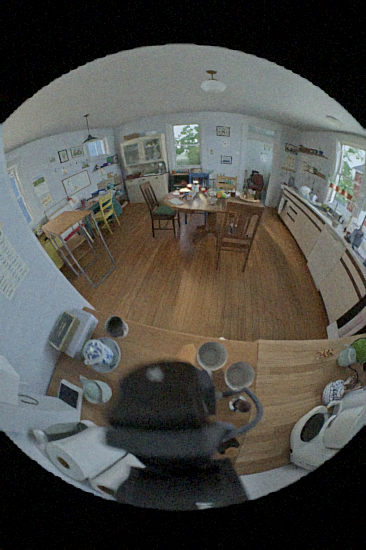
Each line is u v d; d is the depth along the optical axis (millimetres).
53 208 1923
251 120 1732
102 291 1823
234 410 300
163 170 3359
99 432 198
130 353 469
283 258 2029
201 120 2093
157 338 507
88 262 2178
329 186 1260
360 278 662
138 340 503
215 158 2932
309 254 1755
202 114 1944
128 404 51
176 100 1226
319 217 1388
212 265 2007
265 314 1448
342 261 985
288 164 2339
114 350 470
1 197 131
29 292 324
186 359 253
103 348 395
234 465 138
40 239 1554
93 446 120
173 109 1728
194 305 1613
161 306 1631
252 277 1817
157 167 3428
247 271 1893
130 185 3611
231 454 134
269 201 3415
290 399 281
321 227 1378
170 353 467
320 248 1450
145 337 511
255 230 1373
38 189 1402
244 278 1816
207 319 1488
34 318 341
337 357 312
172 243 2408
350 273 829
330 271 1221
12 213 200
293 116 803
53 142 1116
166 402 53
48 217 1639
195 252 2214
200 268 1983
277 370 373
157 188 3598
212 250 2224
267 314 1445
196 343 487
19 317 271
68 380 367
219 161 2974
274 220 2928
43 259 378
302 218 1900
